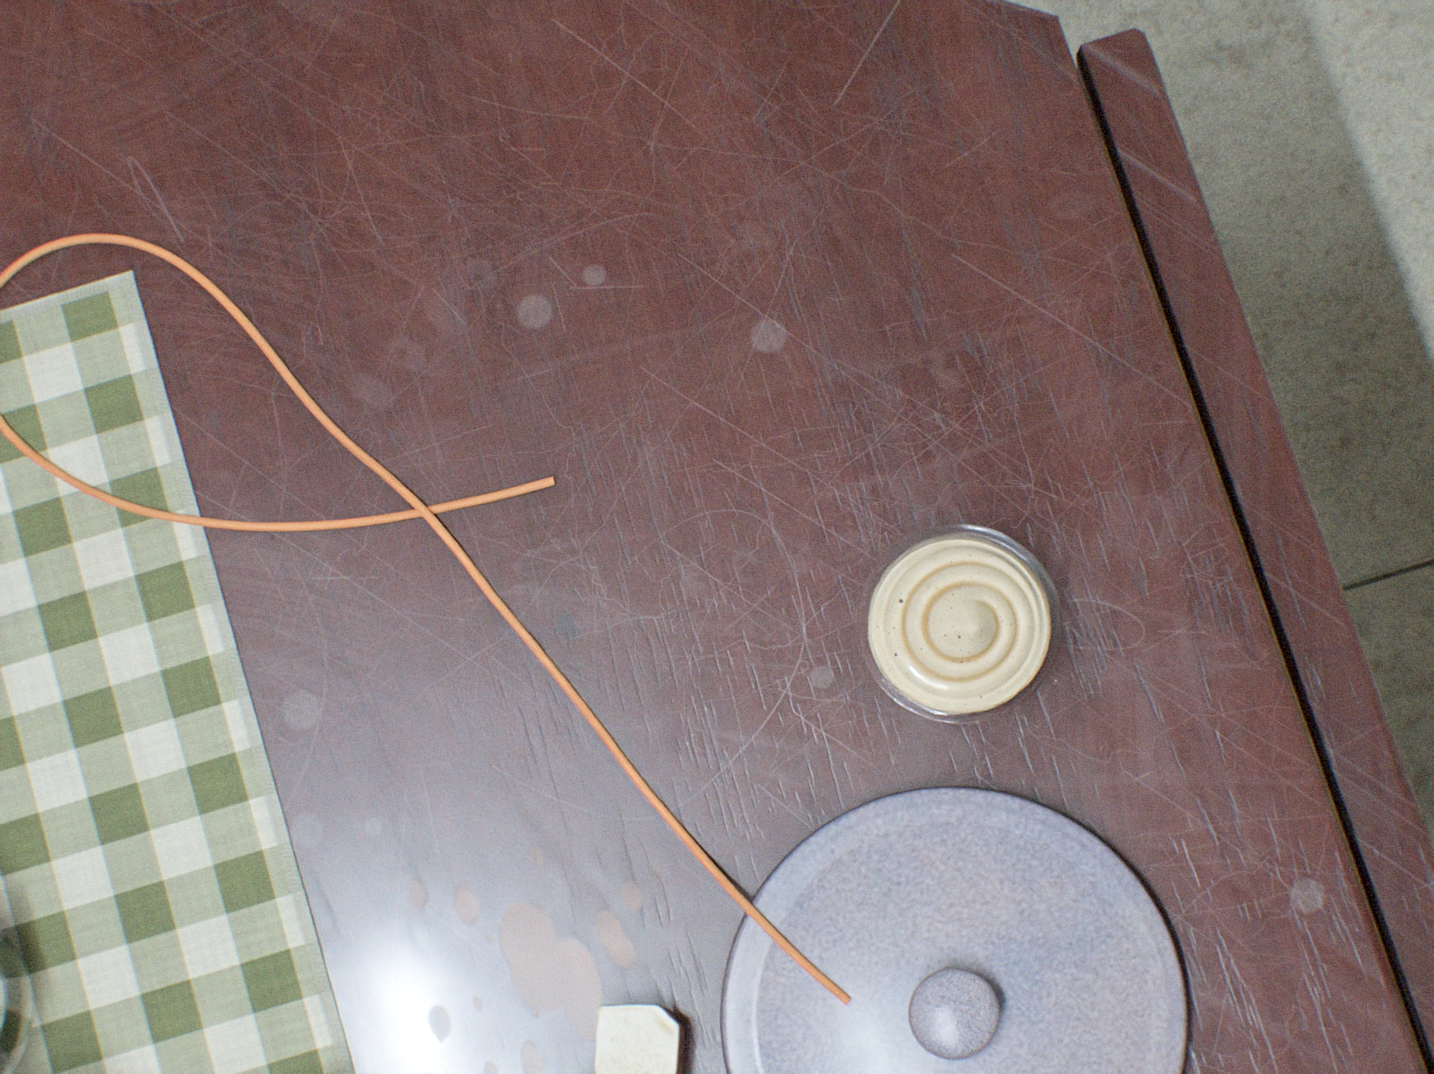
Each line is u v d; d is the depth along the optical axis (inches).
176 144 42.23
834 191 41.56
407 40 42.31
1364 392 71.06
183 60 42.45
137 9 42.63
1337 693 41.18
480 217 41.78
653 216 41.64
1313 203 71.96
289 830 40.38
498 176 41.87
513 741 40.42
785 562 40.65
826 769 40.11
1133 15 73.07
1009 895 38.99
